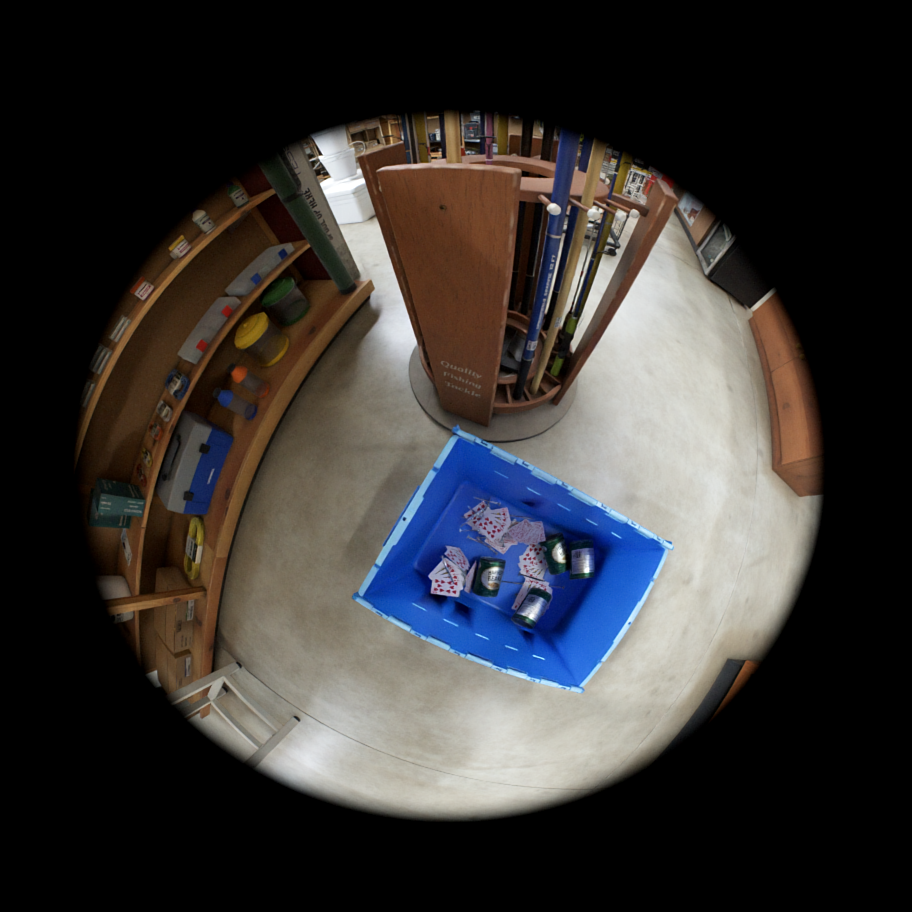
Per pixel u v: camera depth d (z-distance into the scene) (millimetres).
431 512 664
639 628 651
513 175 115
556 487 499
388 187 156
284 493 856
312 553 804
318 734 614
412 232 223
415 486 825
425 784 520
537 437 827
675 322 896
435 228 209
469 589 719
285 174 296
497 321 348
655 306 923
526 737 578
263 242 613
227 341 773
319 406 914
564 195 159
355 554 794
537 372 618
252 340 678
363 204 1112
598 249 305
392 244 409
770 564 584
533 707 619
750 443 731
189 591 591
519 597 717
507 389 714
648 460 778
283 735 494
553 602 713
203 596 655
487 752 569
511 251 214
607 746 504
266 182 355
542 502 626
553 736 565
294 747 583
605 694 595
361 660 711
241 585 793
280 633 743
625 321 906
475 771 537
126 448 491
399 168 129
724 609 594
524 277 660
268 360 848
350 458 860
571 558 655
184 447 577
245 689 672
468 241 217
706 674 521
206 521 737
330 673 700
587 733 547
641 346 874
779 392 645
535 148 220
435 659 701
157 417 543
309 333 858
